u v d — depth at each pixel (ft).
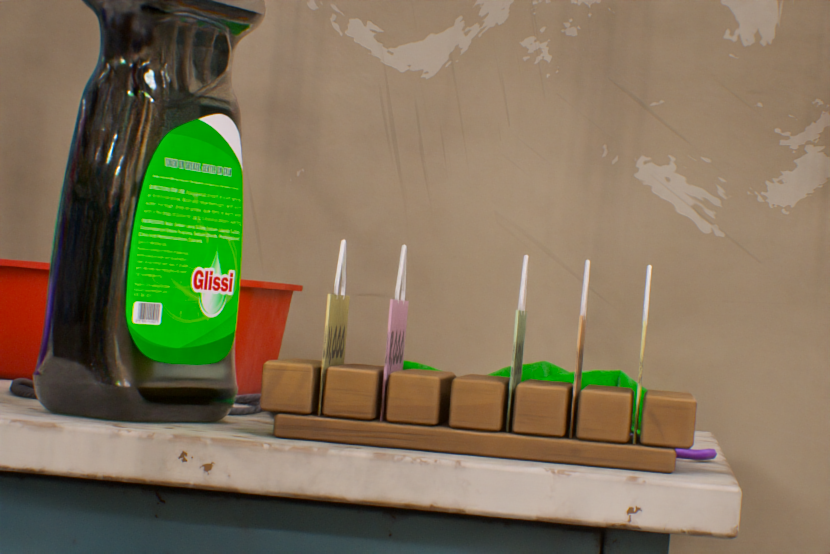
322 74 5.472
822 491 5.340
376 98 5.458
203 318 3.867
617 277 5.395
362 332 5.453
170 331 3.791
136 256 3.704
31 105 5.542
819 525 5.340
